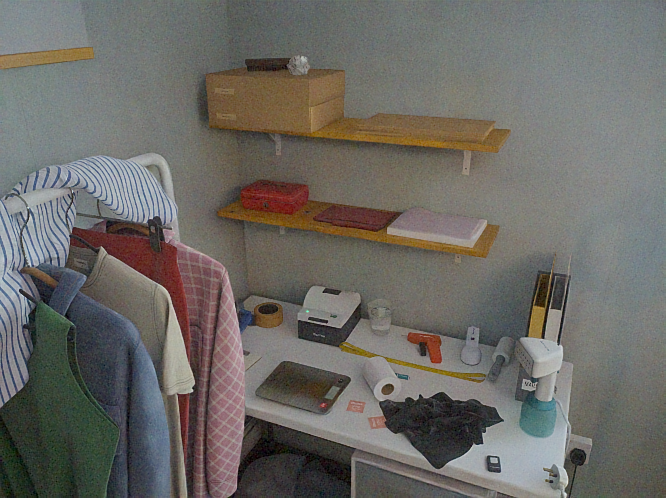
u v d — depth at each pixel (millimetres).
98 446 973
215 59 1872
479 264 1861
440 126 1591
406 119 1690
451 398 1667
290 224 1826
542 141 1640
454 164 1770
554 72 1561
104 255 1021
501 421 1564
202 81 1828
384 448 1492
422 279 1967
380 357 1719
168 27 1646
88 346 970
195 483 1371
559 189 1670
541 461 1436
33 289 994
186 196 1845
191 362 1279
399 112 1779
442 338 1963
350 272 2077
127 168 1097
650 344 1732
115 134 1524
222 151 1990
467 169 1756
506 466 1422
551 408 1484
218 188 2003
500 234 1794
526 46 1565
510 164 1701
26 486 1129
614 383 1825
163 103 1677
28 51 1172
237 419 1279
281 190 1895
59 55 1228
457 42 1633
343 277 2098
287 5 1797
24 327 921
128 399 1003
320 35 1790
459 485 1547
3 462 1103
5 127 1233
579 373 1861
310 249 2111
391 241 1701
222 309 1154
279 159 2020
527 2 1524
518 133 1658
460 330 1981
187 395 1207
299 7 1784
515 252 1796
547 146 1639
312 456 2474
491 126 1596
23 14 1149
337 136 1644
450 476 1437
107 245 1123
